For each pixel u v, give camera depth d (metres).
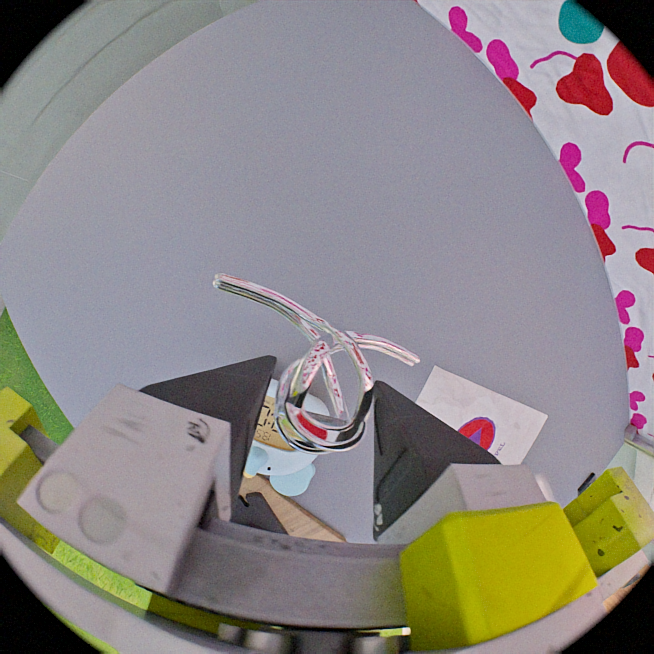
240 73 0.232
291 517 0.299
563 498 0.379
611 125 0.159
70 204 0.232
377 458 0.079
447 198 0.275
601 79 0.127
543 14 0.116
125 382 0.270
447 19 0.221
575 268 0.304
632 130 0.137
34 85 0.323
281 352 0.282
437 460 0.054
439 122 0.261
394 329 0.289
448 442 0.064
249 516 0.284
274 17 0.219
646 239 0.204
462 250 0.284
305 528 0.304
